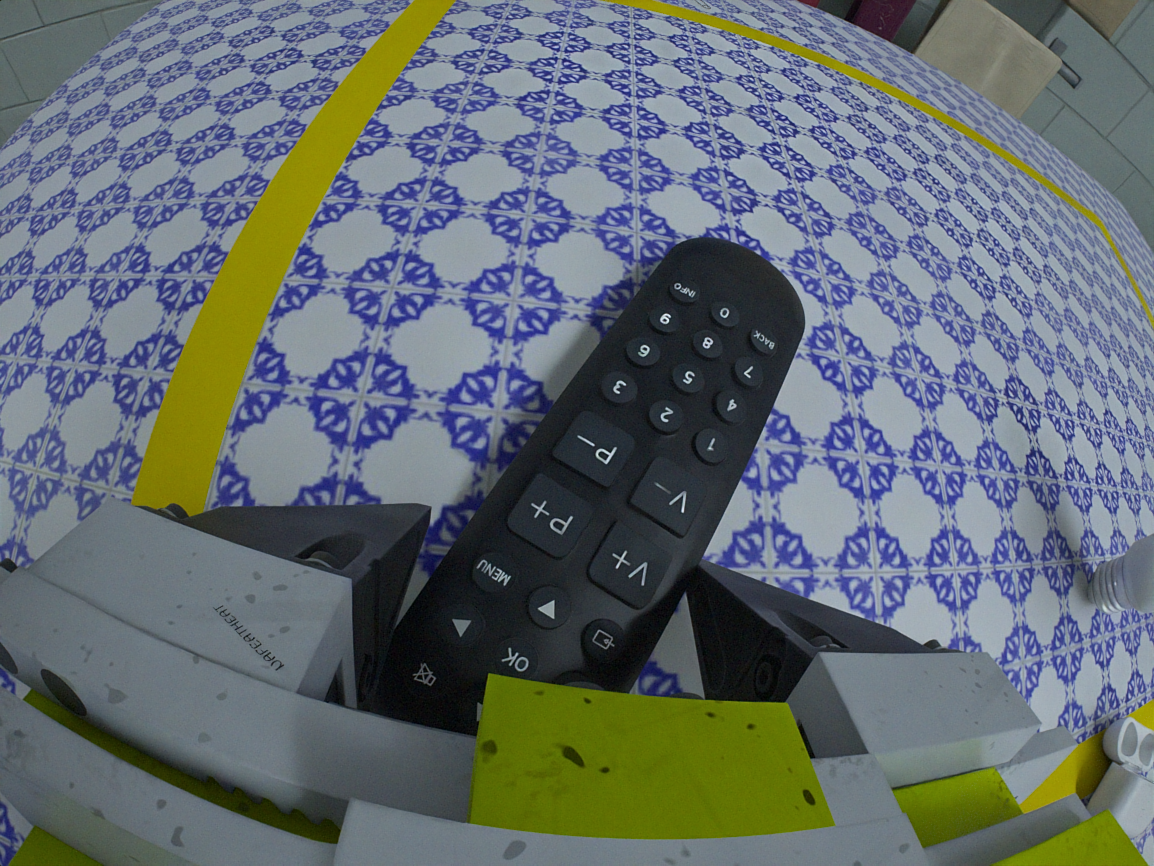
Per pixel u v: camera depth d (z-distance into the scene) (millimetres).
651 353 145
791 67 308
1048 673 154
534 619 110
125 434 123
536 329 167
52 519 105
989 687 67
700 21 313
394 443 143
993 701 63
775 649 84
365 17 243
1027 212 323
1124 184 888
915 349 204
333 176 179
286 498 130
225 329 144
